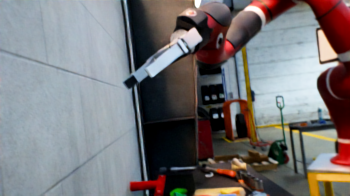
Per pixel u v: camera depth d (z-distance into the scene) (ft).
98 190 2.933
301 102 42.234
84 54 2.992
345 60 3.878
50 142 1.920
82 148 2.567
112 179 3.616
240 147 28.787
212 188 4.360
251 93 30.590
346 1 42.231
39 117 1.803
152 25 6.949
